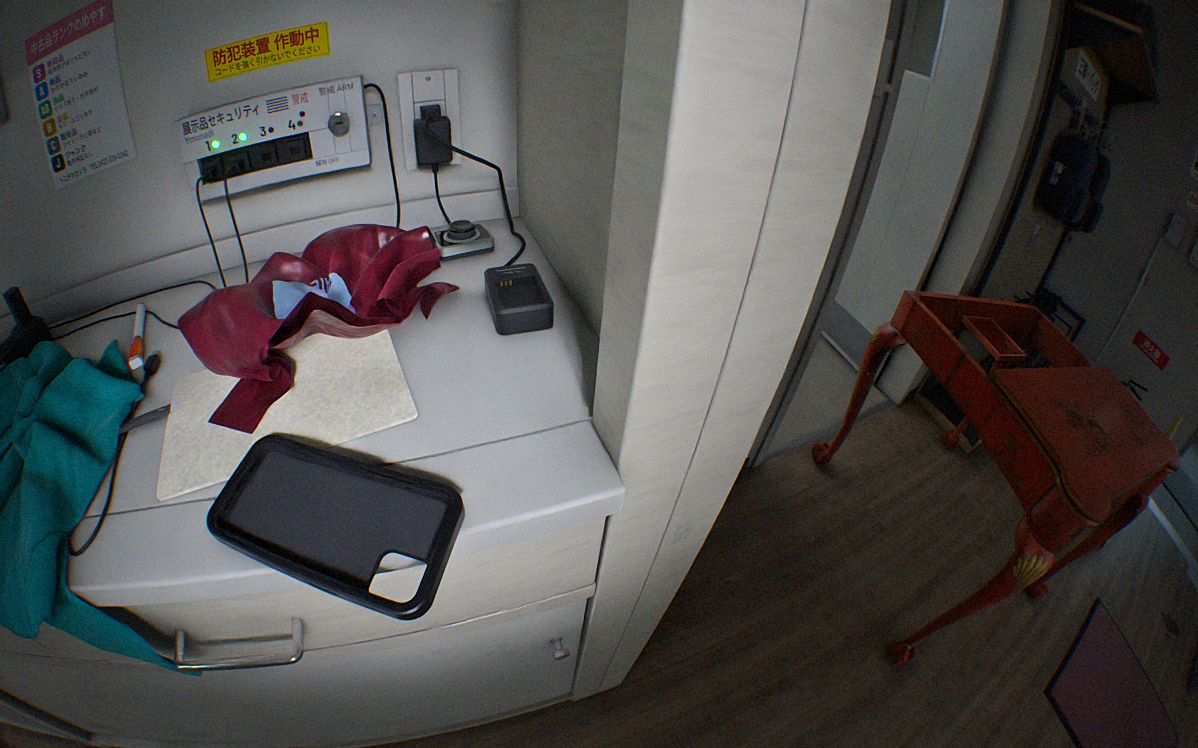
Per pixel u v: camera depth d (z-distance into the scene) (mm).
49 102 248
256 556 211
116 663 257
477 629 399
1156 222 991
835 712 830
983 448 1503
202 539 224
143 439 274
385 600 208
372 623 327
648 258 206
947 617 768
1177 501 1088
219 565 214
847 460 1469
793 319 267
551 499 278
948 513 1272
